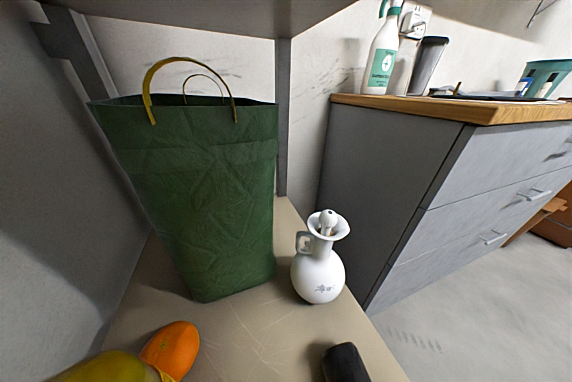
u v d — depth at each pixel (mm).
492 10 696
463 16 662
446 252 651
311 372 216
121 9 237
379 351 235
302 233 235
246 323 258
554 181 714
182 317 261
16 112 200
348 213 648
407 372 636
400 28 588
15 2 221
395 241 473
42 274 197
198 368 215
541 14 806
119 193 359
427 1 584
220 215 198
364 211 567
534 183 611
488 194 485
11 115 195
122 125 124
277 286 307
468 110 285
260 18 250
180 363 190
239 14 239
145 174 148
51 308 200
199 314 266
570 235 1141
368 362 225
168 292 292
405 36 613
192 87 470
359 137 533
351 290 716
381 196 492
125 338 238
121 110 119
